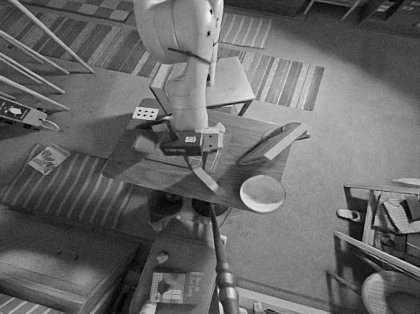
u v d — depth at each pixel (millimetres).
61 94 1082
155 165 442
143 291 501
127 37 1200
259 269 826
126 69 1128
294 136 250
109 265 631
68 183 927
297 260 836
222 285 230
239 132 467
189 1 130
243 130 469
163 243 538
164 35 152
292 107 1059
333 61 1154
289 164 964
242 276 818
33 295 452
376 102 1071
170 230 617
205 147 292
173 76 262
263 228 874
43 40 1192
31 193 911
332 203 908
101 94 1082
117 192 914
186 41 151
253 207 374
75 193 911
